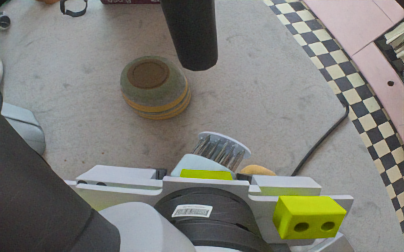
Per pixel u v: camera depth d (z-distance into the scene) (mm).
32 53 337
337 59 1370
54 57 337
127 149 312
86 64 336
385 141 1270
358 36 1171
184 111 326
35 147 282
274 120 329
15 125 249
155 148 314
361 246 294
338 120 329
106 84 330
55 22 352
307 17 1433
